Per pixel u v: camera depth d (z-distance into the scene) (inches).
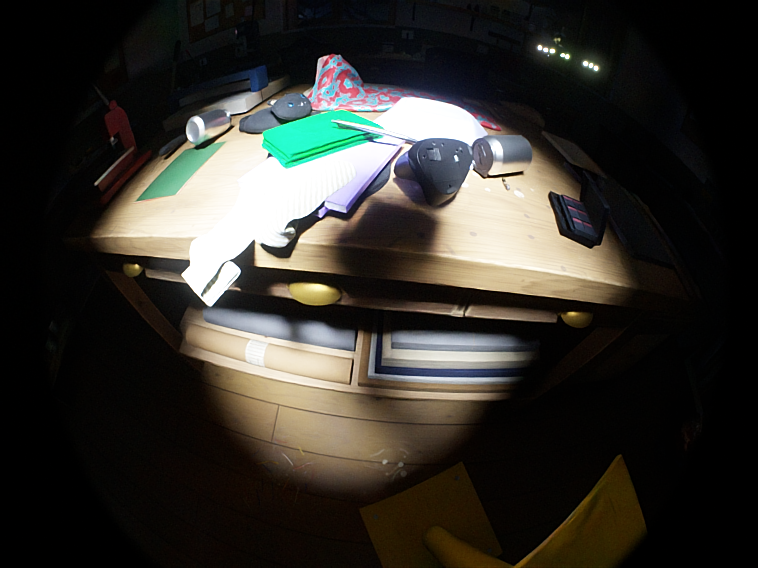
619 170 85.17
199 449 30.72
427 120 16.14
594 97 69.76
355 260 11.54
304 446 34.48
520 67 58.30
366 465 33.66
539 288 11.91
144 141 63.07
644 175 56.84
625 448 31.62
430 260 11.18
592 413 37.67
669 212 65.50
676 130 48.72
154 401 33.32
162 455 27.91
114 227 11.37
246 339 32.39
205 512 24.50
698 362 35.62
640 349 26.24
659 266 12.89
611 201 16.73
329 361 31.49
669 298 11.16
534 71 71.27
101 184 12.21
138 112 53.97
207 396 36.57
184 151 17.88
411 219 12.19
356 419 37.90
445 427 37.73
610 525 5.51
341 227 11.53
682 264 21.18
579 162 21.21
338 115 16.36
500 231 12.28
